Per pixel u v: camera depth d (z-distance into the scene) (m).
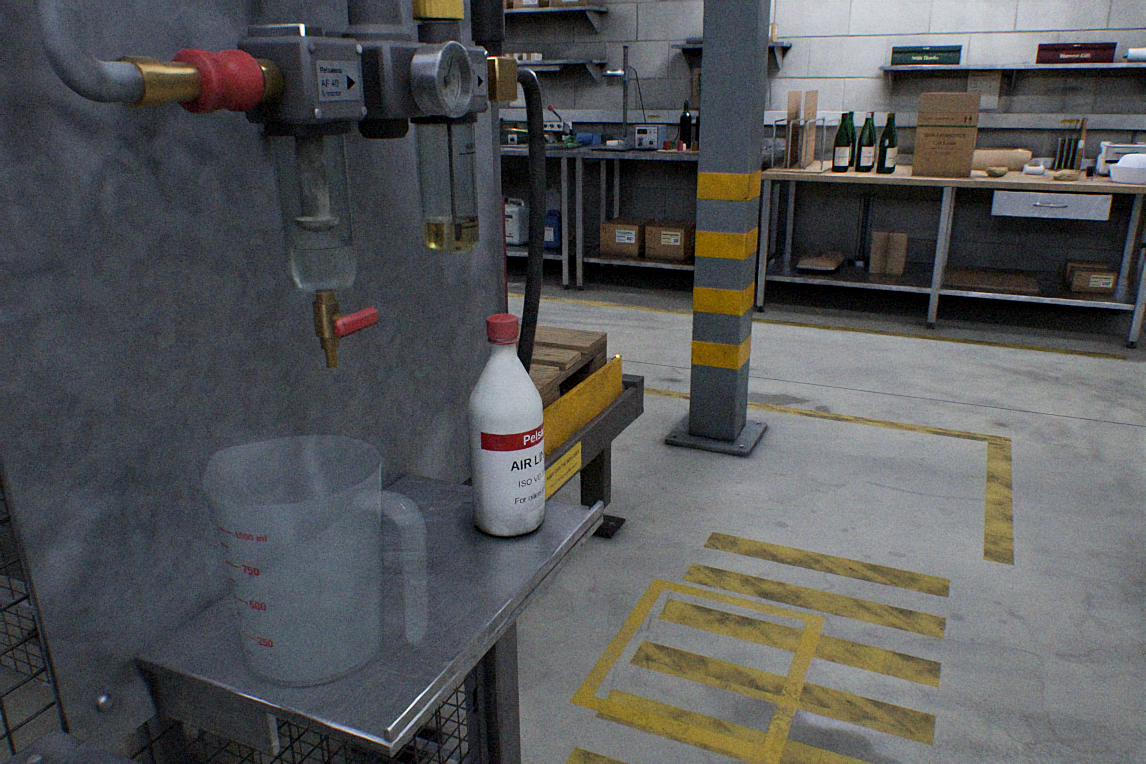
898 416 3.585
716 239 3.083
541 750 1.814
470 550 0.796
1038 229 5.184
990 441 3.334
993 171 4.622
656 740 1.839
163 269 0.633
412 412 0.947
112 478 0.617
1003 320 4.983
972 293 4.702
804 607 2.298
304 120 0.599
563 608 2.300
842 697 1.963
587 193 6.287
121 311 0.606
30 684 2.024
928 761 1.778
